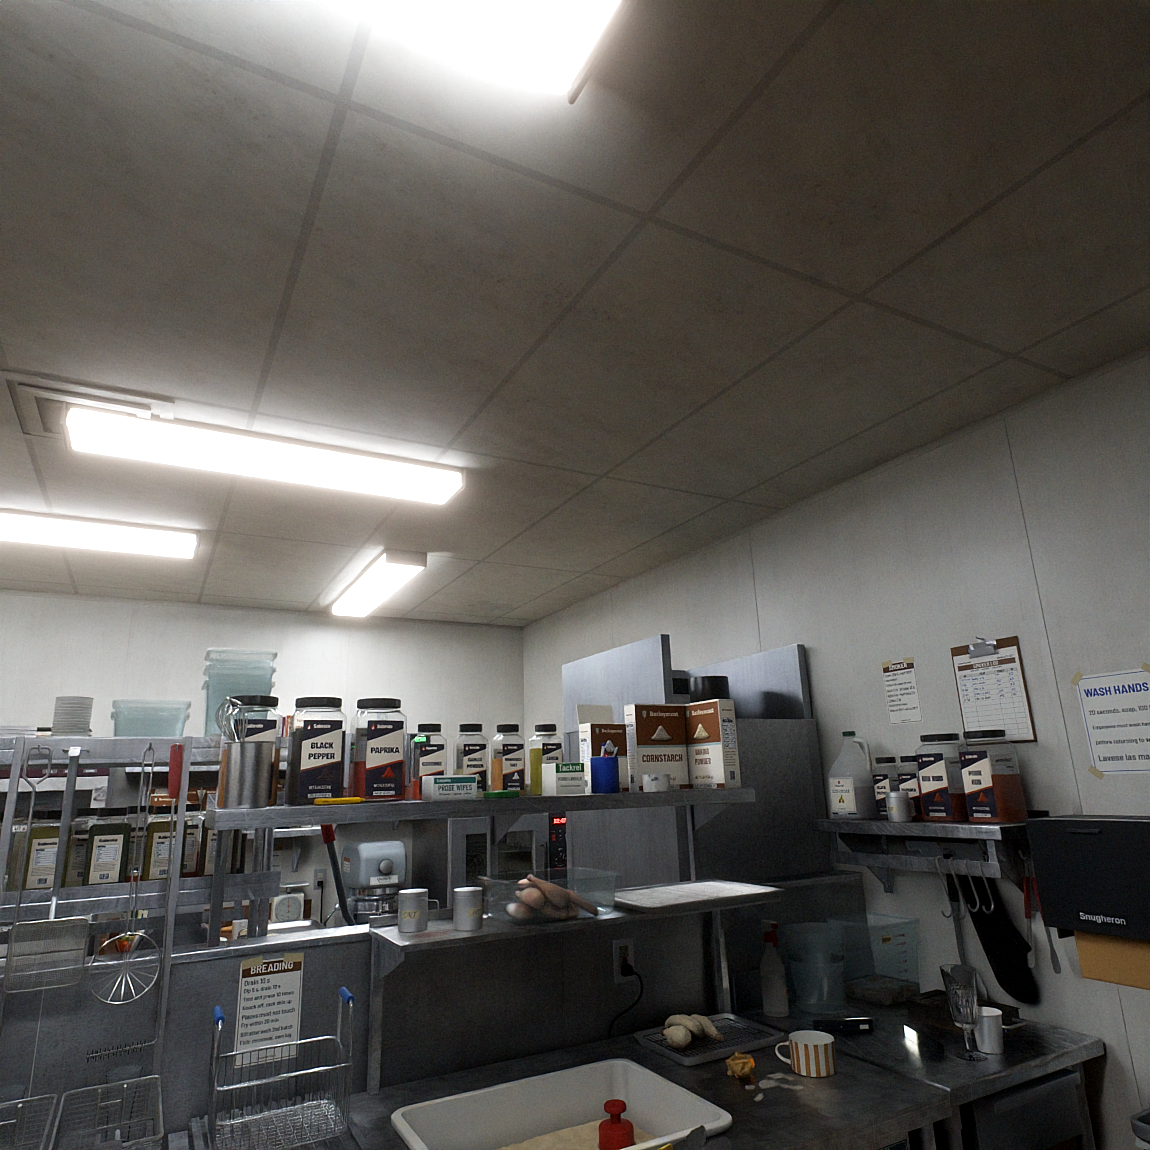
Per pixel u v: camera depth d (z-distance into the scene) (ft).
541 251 5.431
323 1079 5.912
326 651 15.886
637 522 11.176
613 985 7.224
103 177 4.654
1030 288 6.042
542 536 11.658
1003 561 7.890
